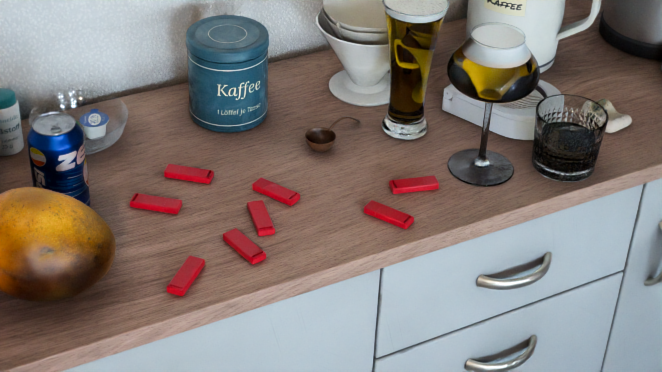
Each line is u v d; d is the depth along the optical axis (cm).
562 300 159.1
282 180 146.2
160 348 127.2
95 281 123.8
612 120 158.2
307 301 134.6
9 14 148.8
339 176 147.4
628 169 151.1
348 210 141.6
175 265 131.9
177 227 137.6
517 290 152.9
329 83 165.1
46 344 120.8
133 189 143.5
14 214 119.8
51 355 119.5
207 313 126.8
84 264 121.3
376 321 143.2
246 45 149.3
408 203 143.2
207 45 149.0
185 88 163.4
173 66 165.0
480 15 166.2
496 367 155.3
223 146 151.9
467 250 143.7
